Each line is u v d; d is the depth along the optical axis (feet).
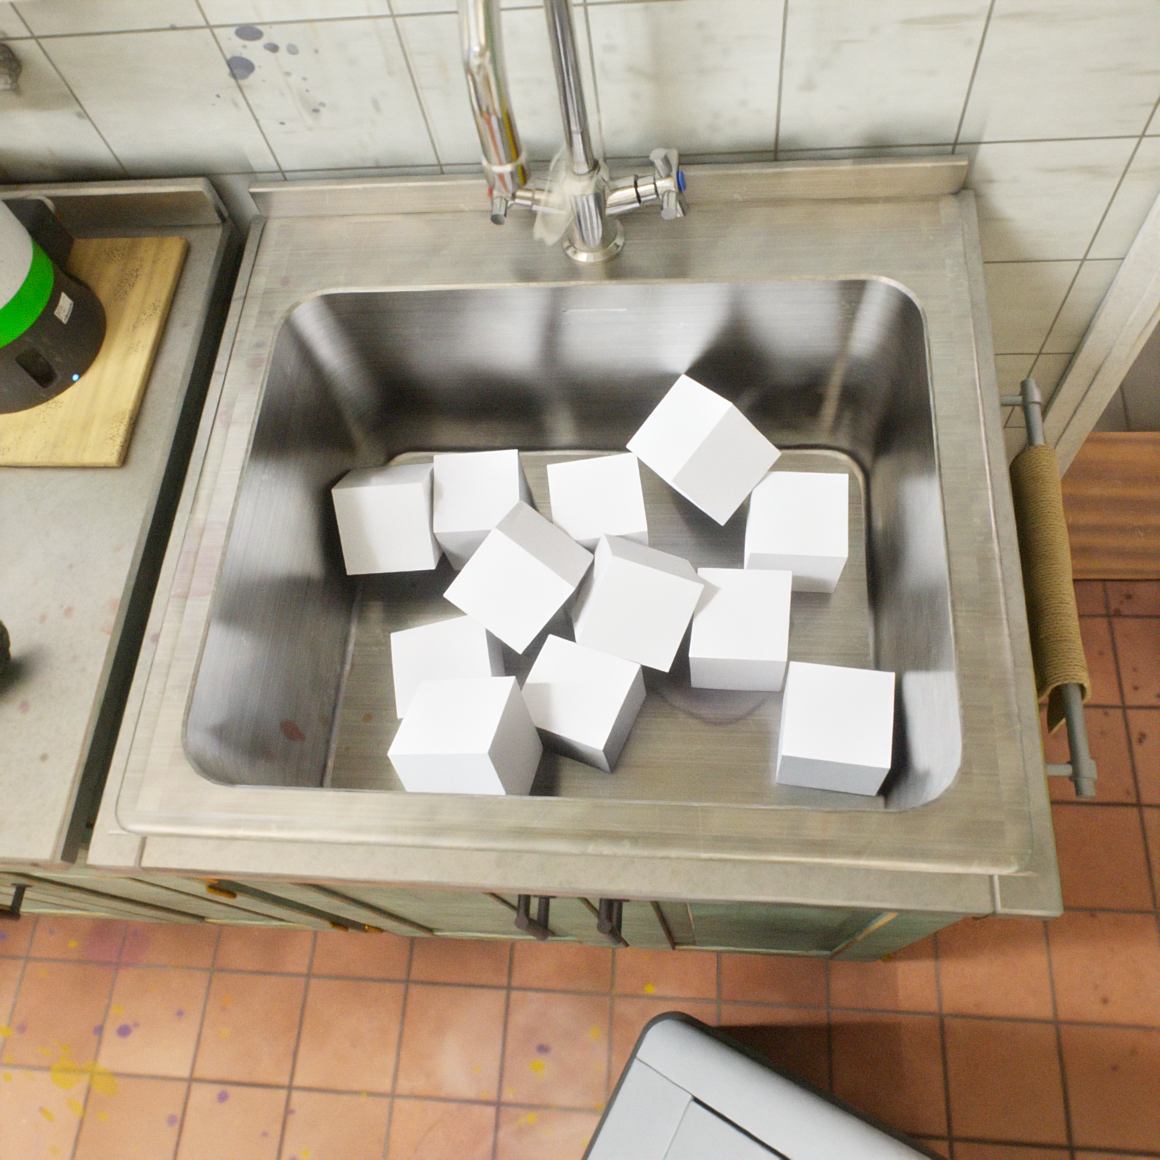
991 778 2.247
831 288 2.907
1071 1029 4.505
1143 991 4.537
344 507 3.305
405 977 4.903
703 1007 4.705
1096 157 2.874
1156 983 4.544
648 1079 2.629
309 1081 4.757
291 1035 4.850
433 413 3.585
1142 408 5.750
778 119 2.822
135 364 2.976
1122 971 4.579
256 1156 4.649
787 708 2.930
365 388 3.452
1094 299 3.409
